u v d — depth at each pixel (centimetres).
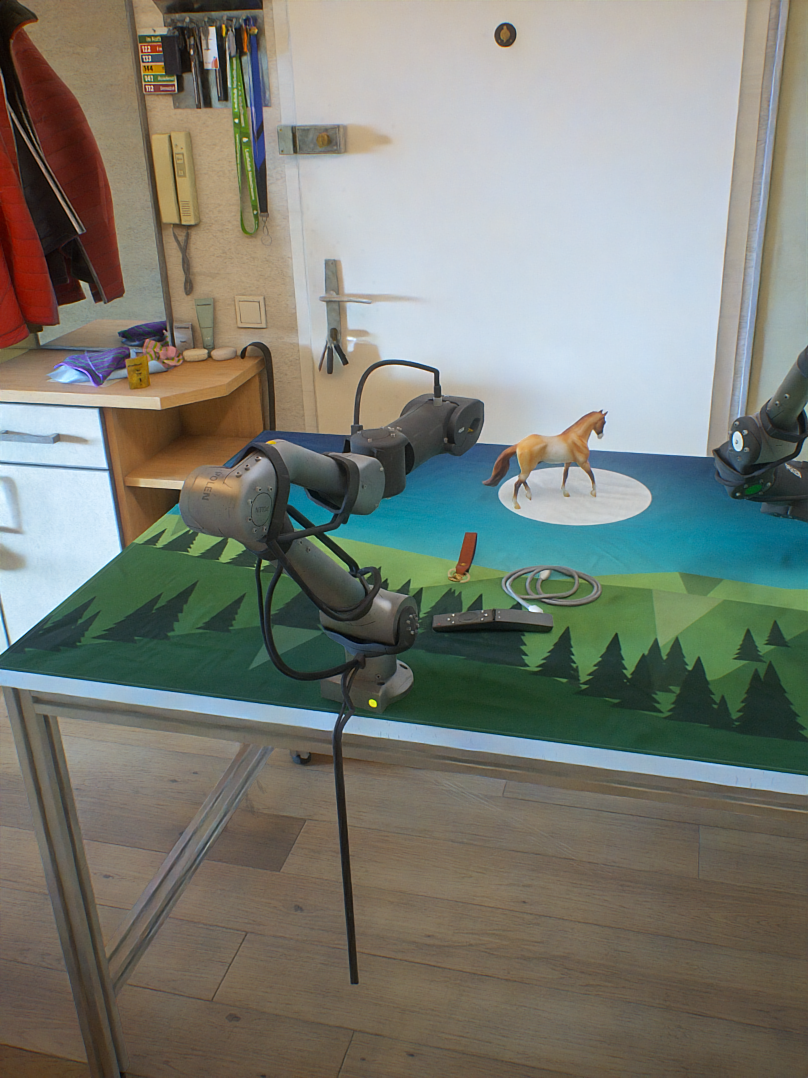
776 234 224.8
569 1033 186.5
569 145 230.5
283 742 135.9
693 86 219.5
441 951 204.4
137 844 235.3
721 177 225.3
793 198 221.1
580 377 251.4
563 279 242.8
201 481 100.0
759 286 230.0
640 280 238.5
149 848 233.9
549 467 203.7
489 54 227.1
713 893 215.8
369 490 119.1
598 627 147.4
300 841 234.3
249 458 102.1
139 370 248.2
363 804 245.0
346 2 230.1
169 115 252.7
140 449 264.8
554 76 225.6
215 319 271.8
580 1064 180.7
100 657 144.6
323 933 209.6
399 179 243.0
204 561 171.0
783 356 234.8
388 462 124.2
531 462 181.9
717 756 120.0
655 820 236.5
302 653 143.8
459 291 250.3
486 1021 189.3
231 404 278.6
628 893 216.6
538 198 236.8
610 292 241.3
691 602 153.0
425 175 241.1
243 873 225.7
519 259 243.5
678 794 123.0
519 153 233.9
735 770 118.4
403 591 159.2
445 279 249.9
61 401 249.6
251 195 254.0
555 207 236.7
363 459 118.8
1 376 263.2
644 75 221.0
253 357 271.5
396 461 124.9
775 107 214.2
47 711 145.0
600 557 167.4
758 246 225.9
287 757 262.4
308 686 136.2
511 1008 191.7
